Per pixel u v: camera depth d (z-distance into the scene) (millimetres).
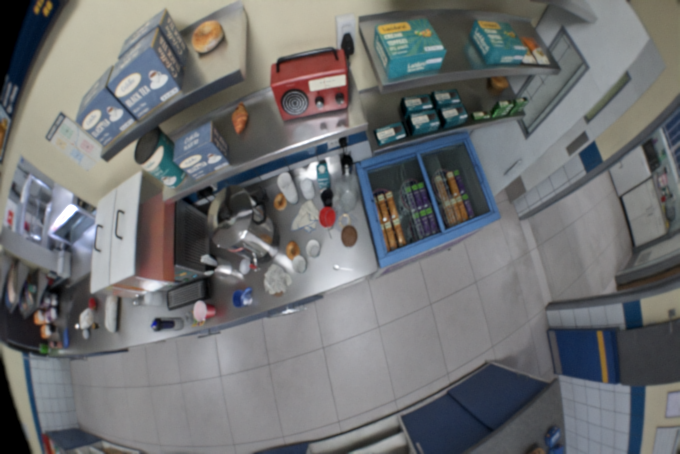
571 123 741
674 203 1186
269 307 1147
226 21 478
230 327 1782
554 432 847
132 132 395
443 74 606
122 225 645
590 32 495
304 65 612
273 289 1144
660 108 469
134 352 1782
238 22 473
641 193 1837
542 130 930
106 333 1030
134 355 1773
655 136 1463
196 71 428
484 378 1579
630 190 2145
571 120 737
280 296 1163
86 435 1166
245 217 847
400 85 604
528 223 2238
